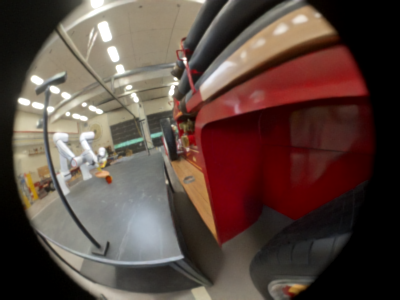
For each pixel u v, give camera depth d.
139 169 0.961
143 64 5.253
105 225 0.223
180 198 1.728
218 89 0.134
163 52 4.714
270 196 0.401
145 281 0.223
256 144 0.408
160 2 0.999
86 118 8.730
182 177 1.423
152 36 3.112
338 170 0.094
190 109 0.599
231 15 0.131
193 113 0.832
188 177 1.339
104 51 2.549
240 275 0.311
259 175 0.433
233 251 0.589
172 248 0.168
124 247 0.151
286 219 0.662
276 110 0.307
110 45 2.418
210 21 0.233
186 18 2.380
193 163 1.729
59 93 2.387
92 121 9.627
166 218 0.285
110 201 0.400
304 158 0.230
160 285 0.214
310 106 0.175
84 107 6.382
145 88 8.077
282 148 0.318
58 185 0.085
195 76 0.525
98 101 7.045
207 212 0.678
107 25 1.184
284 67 0.051
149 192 0.479
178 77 0.756
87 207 0.313
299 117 0.225
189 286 0.224
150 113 12.366
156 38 3.350
